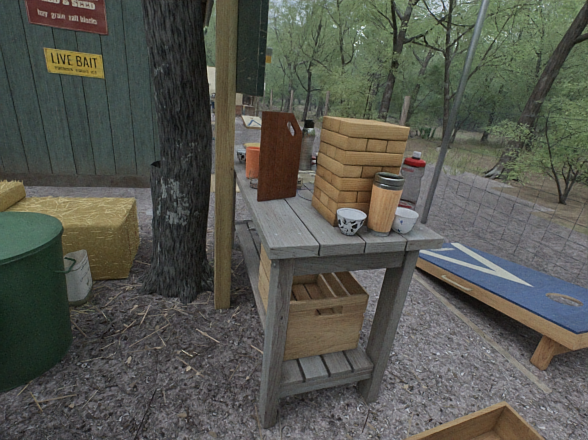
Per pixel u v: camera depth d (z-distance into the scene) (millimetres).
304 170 1541
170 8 1122
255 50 831
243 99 13513
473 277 1819
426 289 2015
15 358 1069
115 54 2822
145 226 2452
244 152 1529
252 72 880
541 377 1412
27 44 2618
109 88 2907
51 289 1118
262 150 976
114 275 1746
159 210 1522
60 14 2604
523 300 1543
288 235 814
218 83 1206
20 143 2865
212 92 14292
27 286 1023
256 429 1061
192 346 1372
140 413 1071
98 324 1435
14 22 2543
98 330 1401
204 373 1249
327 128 930
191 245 1580
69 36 2679
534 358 1473
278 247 749
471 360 1467
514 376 1401
